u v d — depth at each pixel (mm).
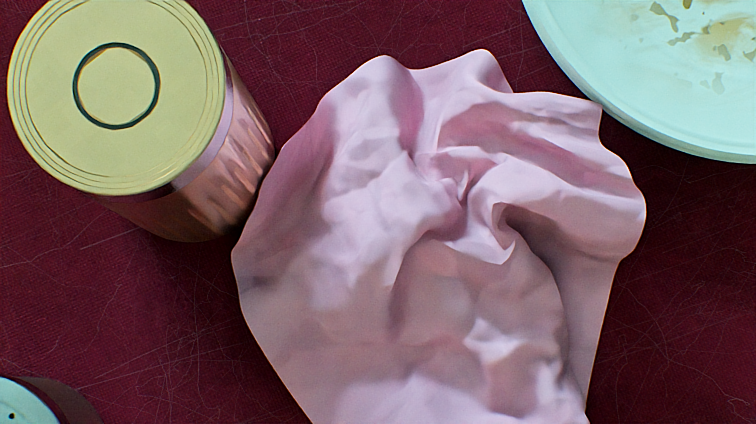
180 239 892
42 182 918
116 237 916
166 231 849
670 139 880
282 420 908
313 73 920
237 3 923
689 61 893
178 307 913
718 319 907
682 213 911
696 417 904
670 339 907
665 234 911
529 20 920
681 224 911
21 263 916
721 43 896
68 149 696
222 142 721
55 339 913
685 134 880
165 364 911
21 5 925
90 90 697
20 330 913
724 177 912
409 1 922
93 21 699
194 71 697
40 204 918
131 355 911
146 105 696
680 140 879
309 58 921
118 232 916
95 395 910
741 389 905
